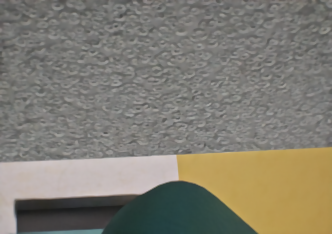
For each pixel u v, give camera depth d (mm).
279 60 273
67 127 291
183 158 930
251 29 261
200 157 910
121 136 297
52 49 261
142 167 1701
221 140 304
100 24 254
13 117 284
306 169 795
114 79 274
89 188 1742
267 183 824
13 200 1753
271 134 304
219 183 873
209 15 255
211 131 299
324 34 266
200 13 254
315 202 771
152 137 299
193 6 252
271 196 813
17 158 302
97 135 295
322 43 269
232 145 307
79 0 246
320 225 756
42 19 250
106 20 253
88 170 1693
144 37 260
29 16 249
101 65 268
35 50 260
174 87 279
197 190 58
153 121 292
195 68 273
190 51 267
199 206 56
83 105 282
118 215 57
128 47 263
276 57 272
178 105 287
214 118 294
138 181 1738
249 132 302
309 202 776
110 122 291
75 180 1716
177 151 307
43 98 278
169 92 281
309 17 259
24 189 1726
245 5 253
